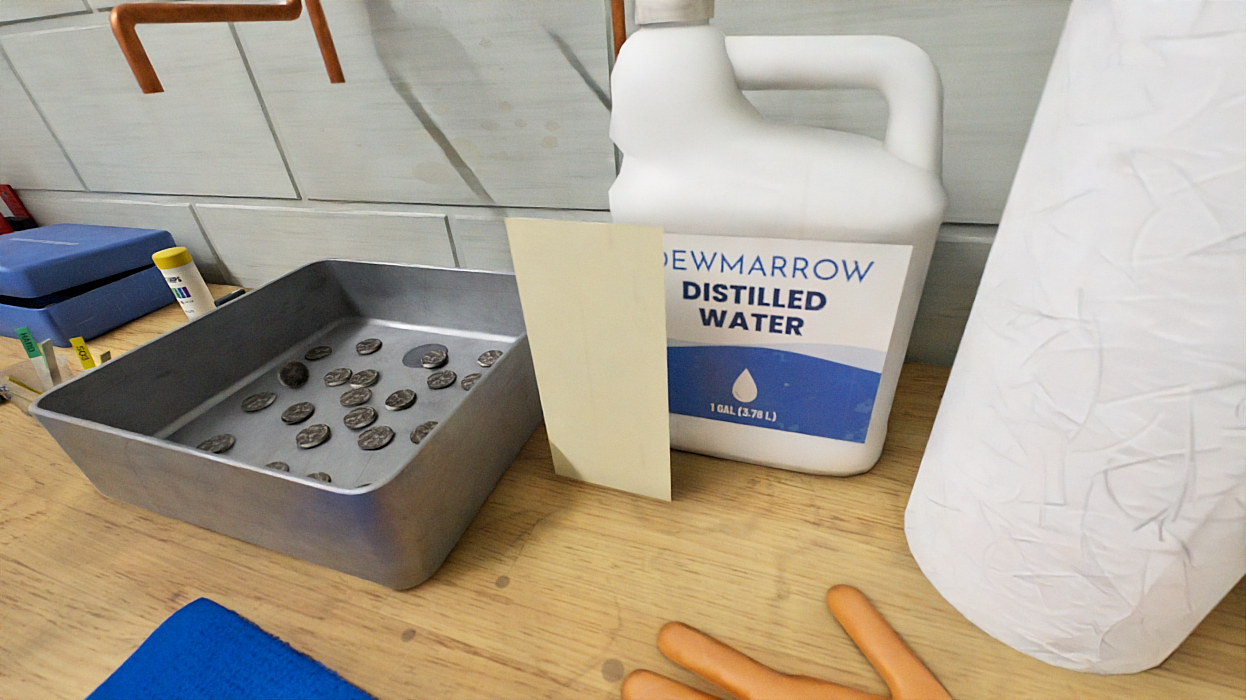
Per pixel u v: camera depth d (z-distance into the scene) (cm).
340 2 46.8
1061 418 19.6
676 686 23.9
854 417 31.3
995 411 22.1
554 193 49.8
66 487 39.3
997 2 32.8
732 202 27.0
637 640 26.6
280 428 41.8
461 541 32.6
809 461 34.1
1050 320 19.1
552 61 43.5
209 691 25.4
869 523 31.7
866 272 26.6
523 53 43.9
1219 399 16.2
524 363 37.9
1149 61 14.9
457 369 47.4
